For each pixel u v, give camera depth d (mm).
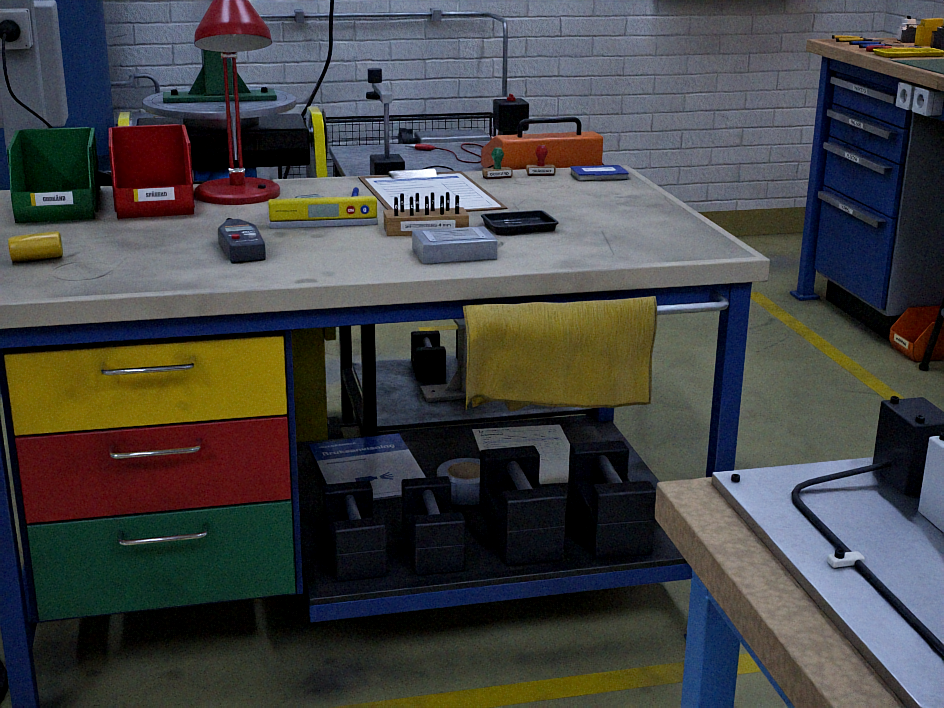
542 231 2315
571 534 2491
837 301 4408
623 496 2362
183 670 2380
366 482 2453
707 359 3925
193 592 2194
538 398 2085
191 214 2404
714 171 5138
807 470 1199
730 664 1210
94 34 4035
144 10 4434
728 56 4977
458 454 2825
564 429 2957
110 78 4489
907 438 1142
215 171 2822
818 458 3272
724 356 2242
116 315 1948
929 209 3918
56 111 2865
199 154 2783
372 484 2670
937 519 1094
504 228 2287
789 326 4217
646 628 2530
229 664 2400
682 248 2226
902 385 3745
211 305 1977
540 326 2039
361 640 2479
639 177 2735
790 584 1030
